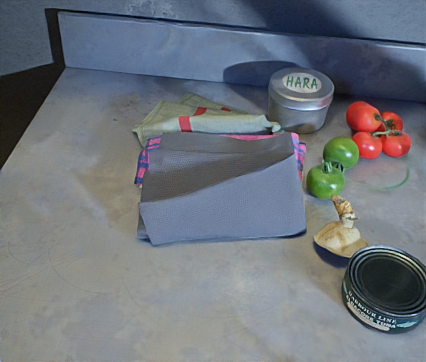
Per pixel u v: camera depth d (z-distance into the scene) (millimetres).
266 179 579
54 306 508
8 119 969
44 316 499
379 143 687
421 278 519
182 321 503
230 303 521
